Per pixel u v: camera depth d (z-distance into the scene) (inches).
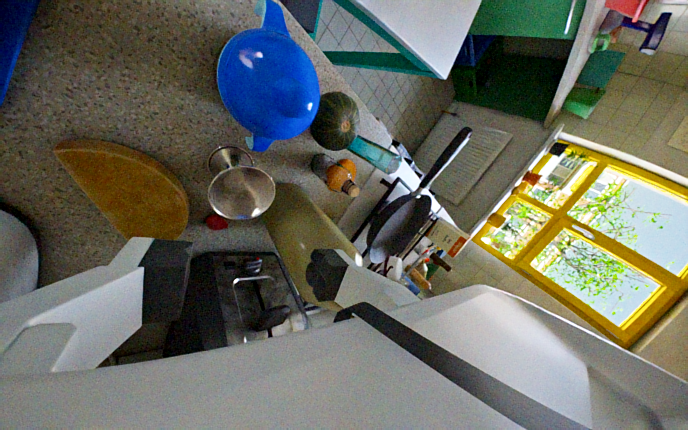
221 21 6.06
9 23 3.31
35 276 5.99
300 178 12.00
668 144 36.57
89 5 4.21
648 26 26.65
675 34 29.51
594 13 25.71
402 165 18.47
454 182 64.96
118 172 5.96
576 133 49.15
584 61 37.92
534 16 32.54
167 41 5.60
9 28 3.34
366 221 17.86
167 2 5.09
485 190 61.77
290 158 10.78
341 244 8.06
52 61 4.35
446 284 63.10
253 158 9.55
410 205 20.85
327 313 27.27
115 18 4.66
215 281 9.25
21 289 5.07
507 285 52.92
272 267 12.30
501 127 62.16
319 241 7.99
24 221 5.35
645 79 40.42
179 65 6.11
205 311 8.13
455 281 61.62
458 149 13.51
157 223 7.65
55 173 5.62
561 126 48.51
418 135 75.12
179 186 7.65
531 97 56.98
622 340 37.61
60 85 4.70
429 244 45.02
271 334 9.03
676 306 32.58
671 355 30.29
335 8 34.74
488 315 2.15
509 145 59.74
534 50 56.68
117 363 11.12
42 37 3.98
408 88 57.60
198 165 8.27
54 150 4.71
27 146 4.87
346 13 36.29
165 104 6.48
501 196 54.83
